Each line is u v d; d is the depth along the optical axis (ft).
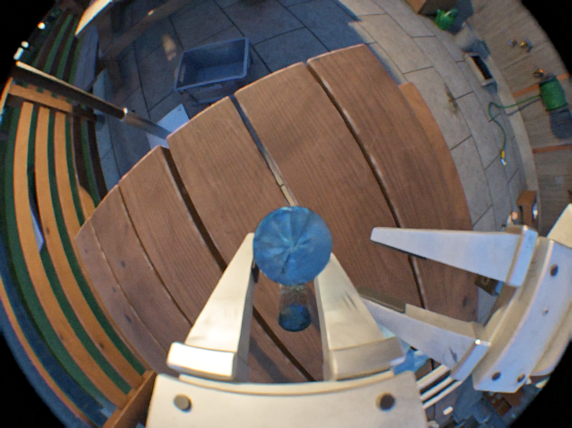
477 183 3.168
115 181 3.263
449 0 1.729
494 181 3.148
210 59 2.807
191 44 3.027
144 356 0.887
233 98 3.087
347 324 0.223
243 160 0.788
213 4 2.910
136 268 0.832
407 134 0.769
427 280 0.817
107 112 1.512
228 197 0.799
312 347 0.848
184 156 0.788
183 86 2.679
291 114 0.772
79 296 1.443
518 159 3.058
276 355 0.855
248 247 0.386
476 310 1.904
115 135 3.187
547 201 2.159
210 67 3.059
